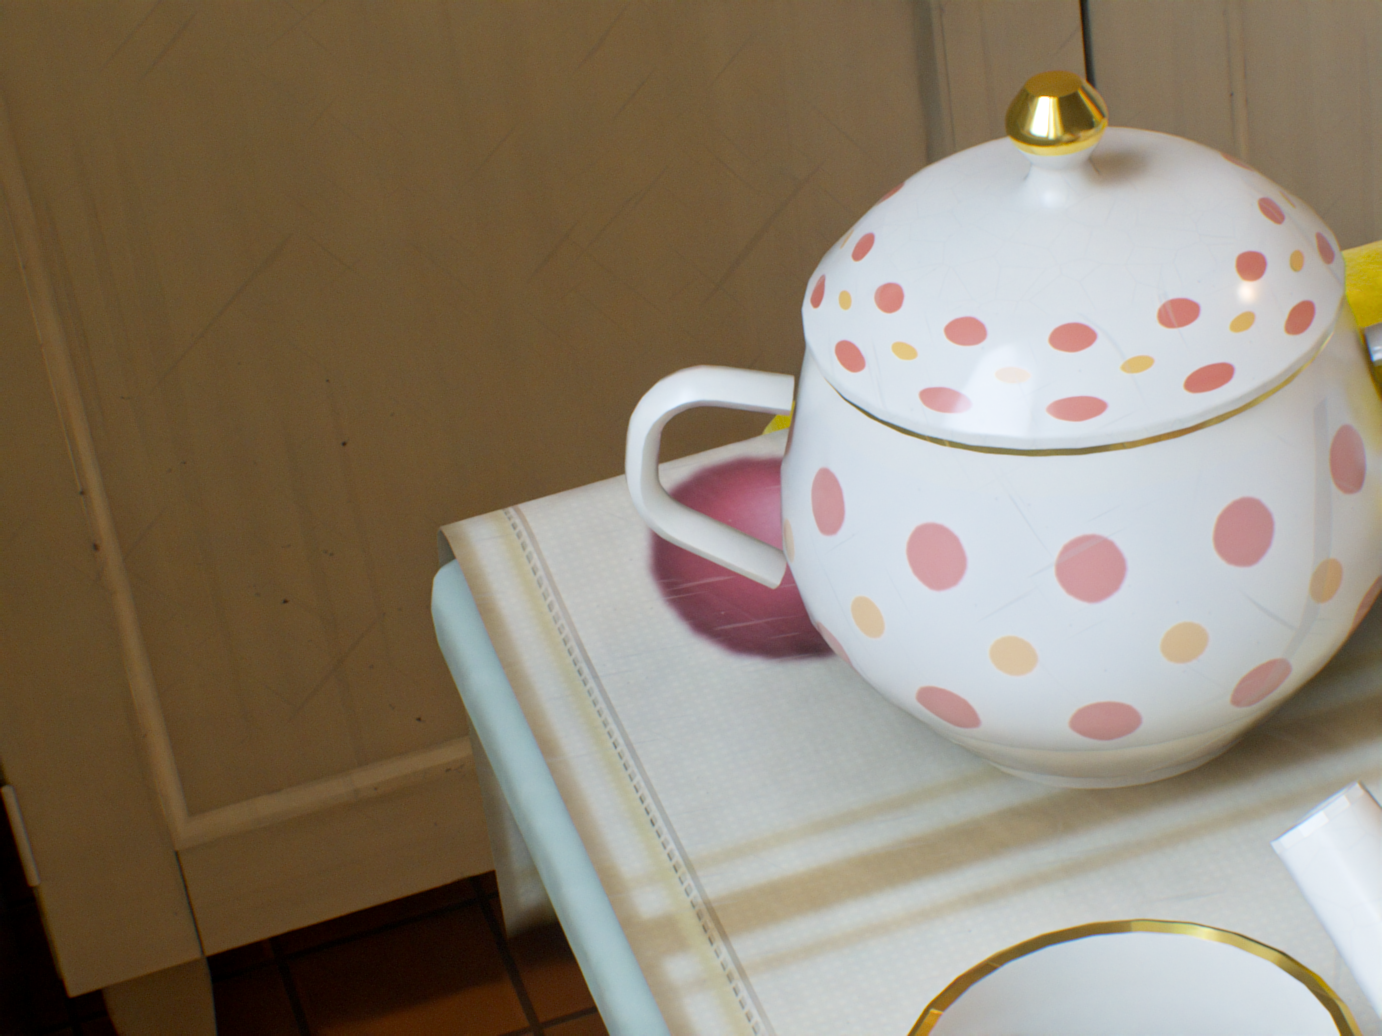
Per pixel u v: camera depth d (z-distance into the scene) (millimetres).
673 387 620
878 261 600
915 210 607
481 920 1811
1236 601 586
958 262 591
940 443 583
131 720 1578
